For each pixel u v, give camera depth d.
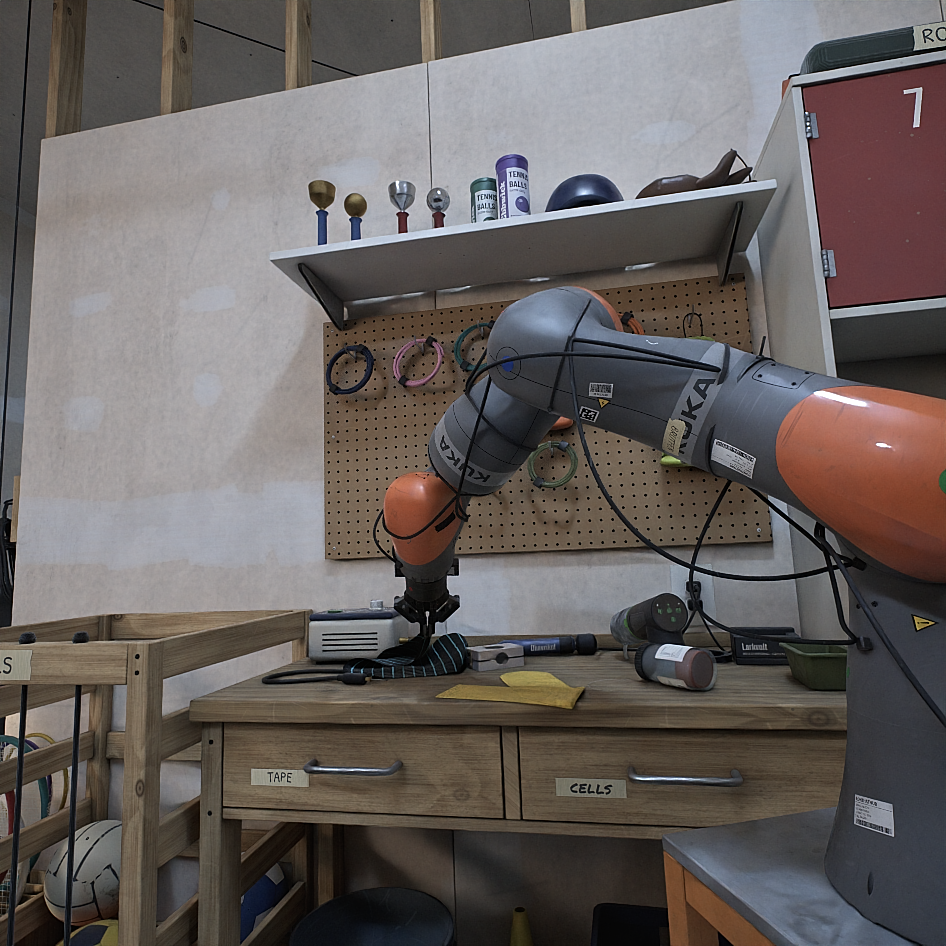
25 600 1.712
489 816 0.919
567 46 1.597
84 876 1.345
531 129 1.588
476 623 1.455
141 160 1.825
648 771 0.884
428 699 0.954
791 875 0.598
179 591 1.621
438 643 1.236
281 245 1.692
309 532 1.569
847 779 0.590
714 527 1.356
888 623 0.593
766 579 0.589
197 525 1.635
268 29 2.423
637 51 1.557
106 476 1.710
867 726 0.566
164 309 1.742
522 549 1.433
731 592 1.352
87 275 1.811
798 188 1.146
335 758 0.977
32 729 1.656
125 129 1.852
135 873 0.932
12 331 3.443
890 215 1.084
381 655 1.272
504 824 0.915
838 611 0.600
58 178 1.879
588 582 1.416
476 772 0.931
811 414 0.570
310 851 1.442
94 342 1.776
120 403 1.731
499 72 1.627
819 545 0.648
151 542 1.656
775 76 1.478
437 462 0.892
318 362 1.624
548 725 0.898
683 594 1.366
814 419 0.566
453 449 0.861
